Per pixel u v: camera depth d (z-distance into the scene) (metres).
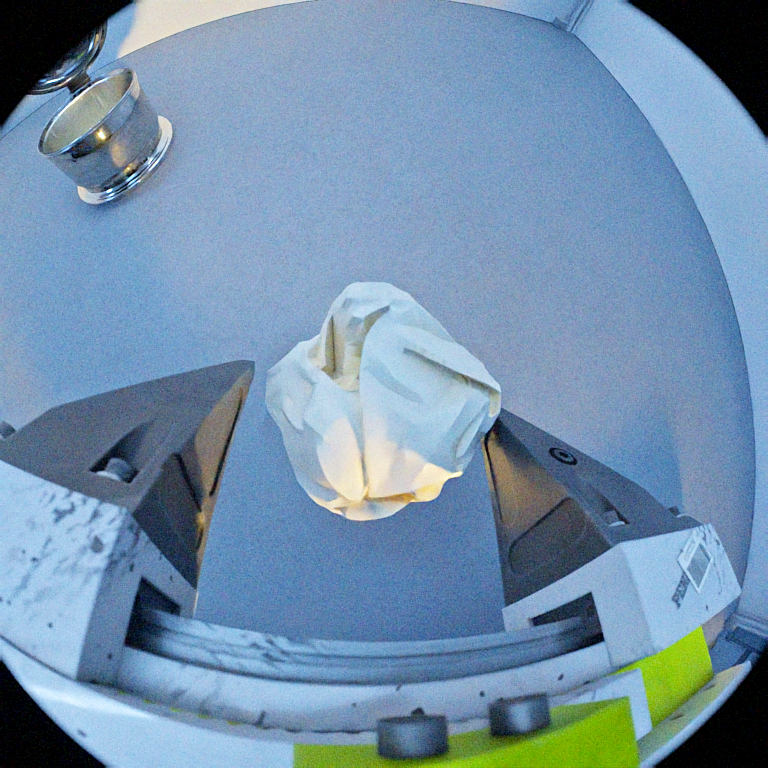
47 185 0.185
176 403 0.057
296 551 0.194
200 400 0.061
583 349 0.222
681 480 0.228
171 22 0.186
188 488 0.051
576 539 0.052
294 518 0.196
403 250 0.212
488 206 0.221
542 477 0.066
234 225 0.202
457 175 0.221
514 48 0.247
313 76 0.217
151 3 0.141
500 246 0.220
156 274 0.195
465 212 0.219
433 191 0.218
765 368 0.223
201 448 0.055
